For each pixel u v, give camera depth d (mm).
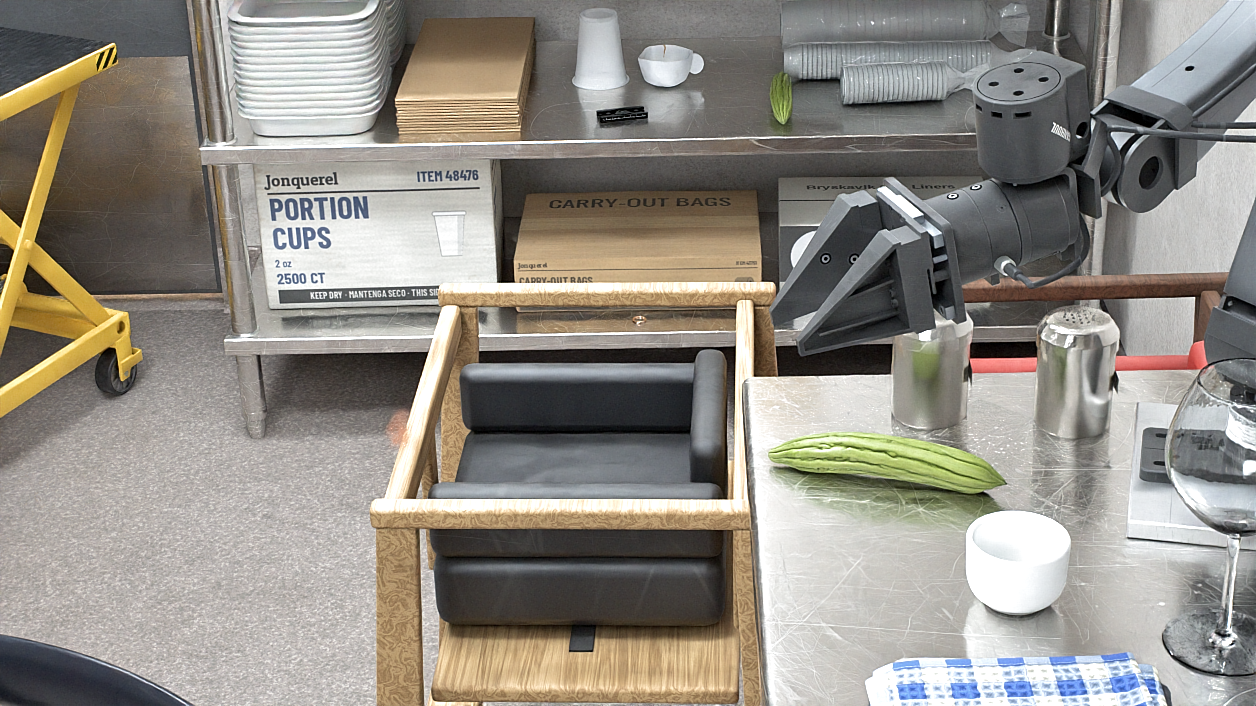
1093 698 1441
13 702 1596
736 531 2020
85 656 1552
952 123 3409
